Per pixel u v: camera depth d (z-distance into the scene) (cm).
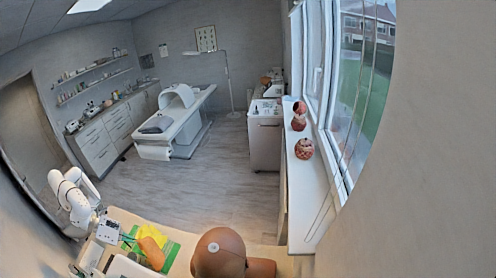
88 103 214.4
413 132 12.6
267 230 141.4
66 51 149.8
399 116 15.3
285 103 149.6
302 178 75.0
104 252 57.2
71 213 33.4
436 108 8.6
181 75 343.3
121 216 80.6
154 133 176.2
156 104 352.3
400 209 13.1
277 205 164.6
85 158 177.6
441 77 7.3
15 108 109.7
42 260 20.3
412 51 10.9
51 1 49.7
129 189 193.6
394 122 16.5
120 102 246.1
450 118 6.7
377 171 20.3
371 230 18.5
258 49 289.5
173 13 268.3
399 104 15.2
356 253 20.7
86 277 36.9
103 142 212.5
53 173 36.9
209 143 273.6
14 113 108.0
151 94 332.3
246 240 134.6
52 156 213.6
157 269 50.7
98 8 136.9
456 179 5.4
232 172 213.5
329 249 34.0
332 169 64.2
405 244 10.0
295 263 73.9
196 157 245.5
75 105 188.8
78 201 35.9
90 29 185.3
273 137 171.1
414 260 7.4
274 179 196.2
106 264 50.5
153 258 51.3
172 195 185.8
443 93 7.4
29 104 146.9
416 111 11.9
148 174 219.0
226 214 161.2
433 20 5.9
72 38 153.7
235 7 251.3
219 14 262.4
